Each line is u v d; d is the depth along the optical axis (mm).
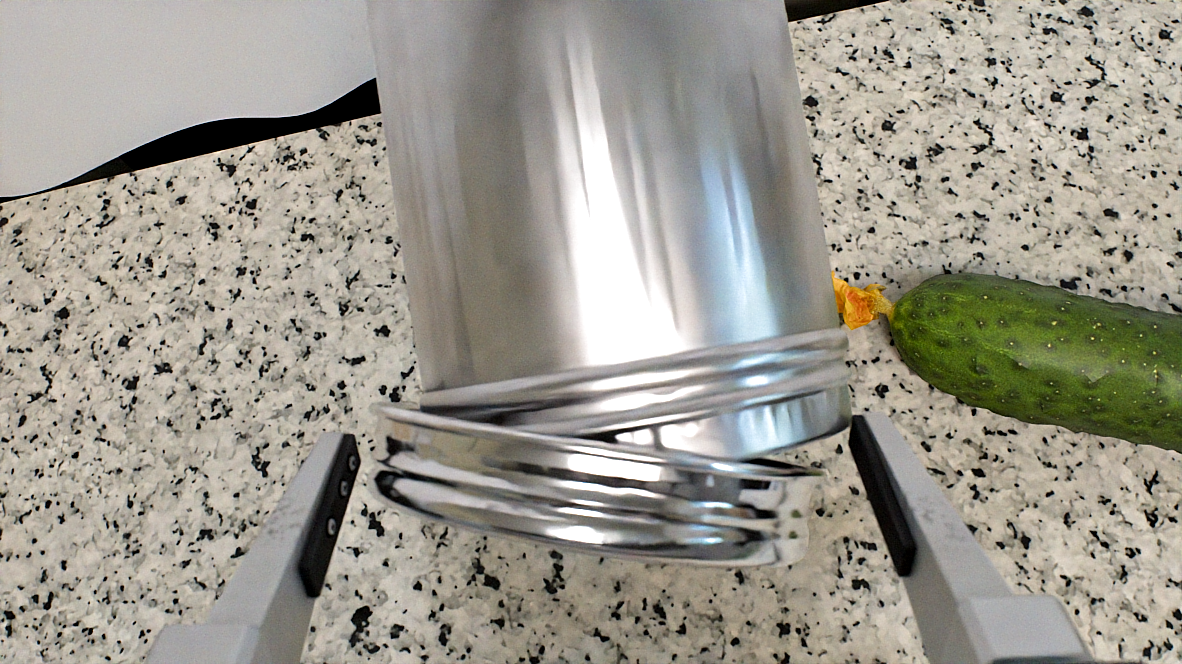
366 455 341
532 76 140
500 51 142
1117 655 294
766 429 142
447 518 139
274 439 347
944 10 388
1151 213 347
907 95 375
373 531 331
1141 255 341
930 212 355
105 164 680
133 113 383
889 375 334
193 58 363
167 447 350
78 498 346
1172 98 364
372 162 387
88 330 371
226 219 383
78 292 378
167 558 334
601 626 312
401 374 352
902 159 365
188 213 386
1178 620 296
